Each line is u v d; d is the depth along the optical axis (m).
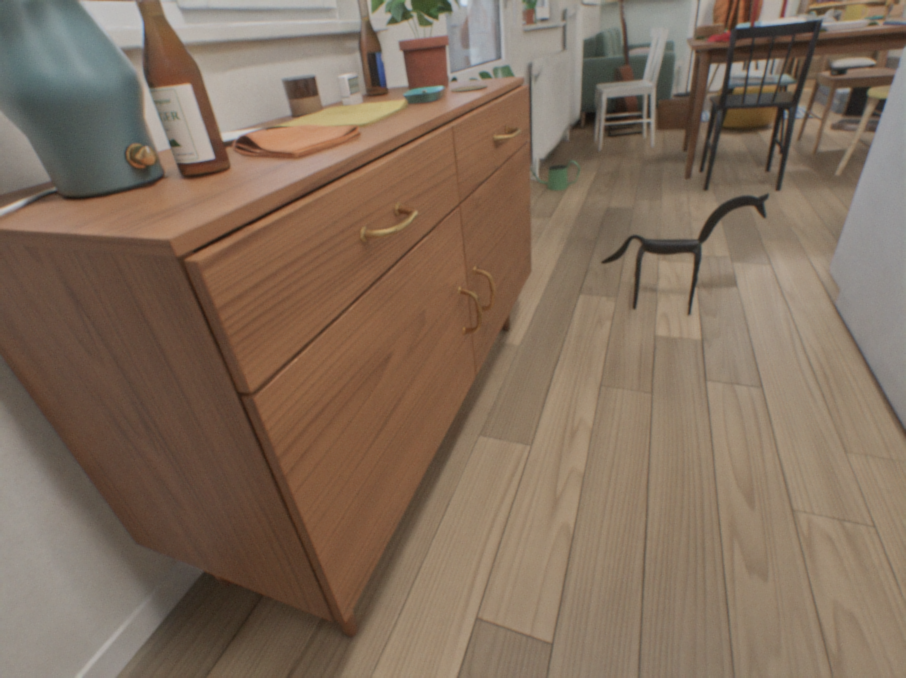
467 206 0.978
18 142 0.646
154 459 0.630
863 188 1.441
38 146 0.513
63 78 0.476
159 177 0.588
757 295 1.727
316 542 0.601
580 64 4.280
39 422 0.705
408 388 0.806
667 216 2.477
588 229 2.434
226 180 0.553
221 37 0.883
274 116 1.073
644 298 1.790
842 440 1.134
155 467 0.642
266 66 1.036
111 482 0.733
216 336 0.442
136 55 0.778
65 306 0.508
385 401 0.734
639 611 0.855
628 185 2.994
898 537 0.922
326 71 1.222
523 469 1.160
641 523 1.002
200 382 0.488
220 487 0.601
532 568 0.943
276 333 0.494
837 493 1.016
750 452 1.131
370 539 0.736
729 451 1.140
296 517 0.573
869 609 0.821
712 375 1.379
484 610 0.884
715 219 1.502
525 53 2.948
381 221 0.666
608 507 1.043
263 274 0.468
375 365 0.693
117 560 0.840
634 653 0.800
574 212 2.672
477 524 1.040
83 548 0.783
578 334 1.629
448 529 1.036
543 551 0.971
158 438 0.592
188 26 0.821
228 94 0.952
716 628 0.819
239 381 0.466
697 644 0.802
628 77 4.021
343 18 1.420
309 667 0.832
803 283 1.766
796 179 2.769
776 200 2.516
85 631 0.801
